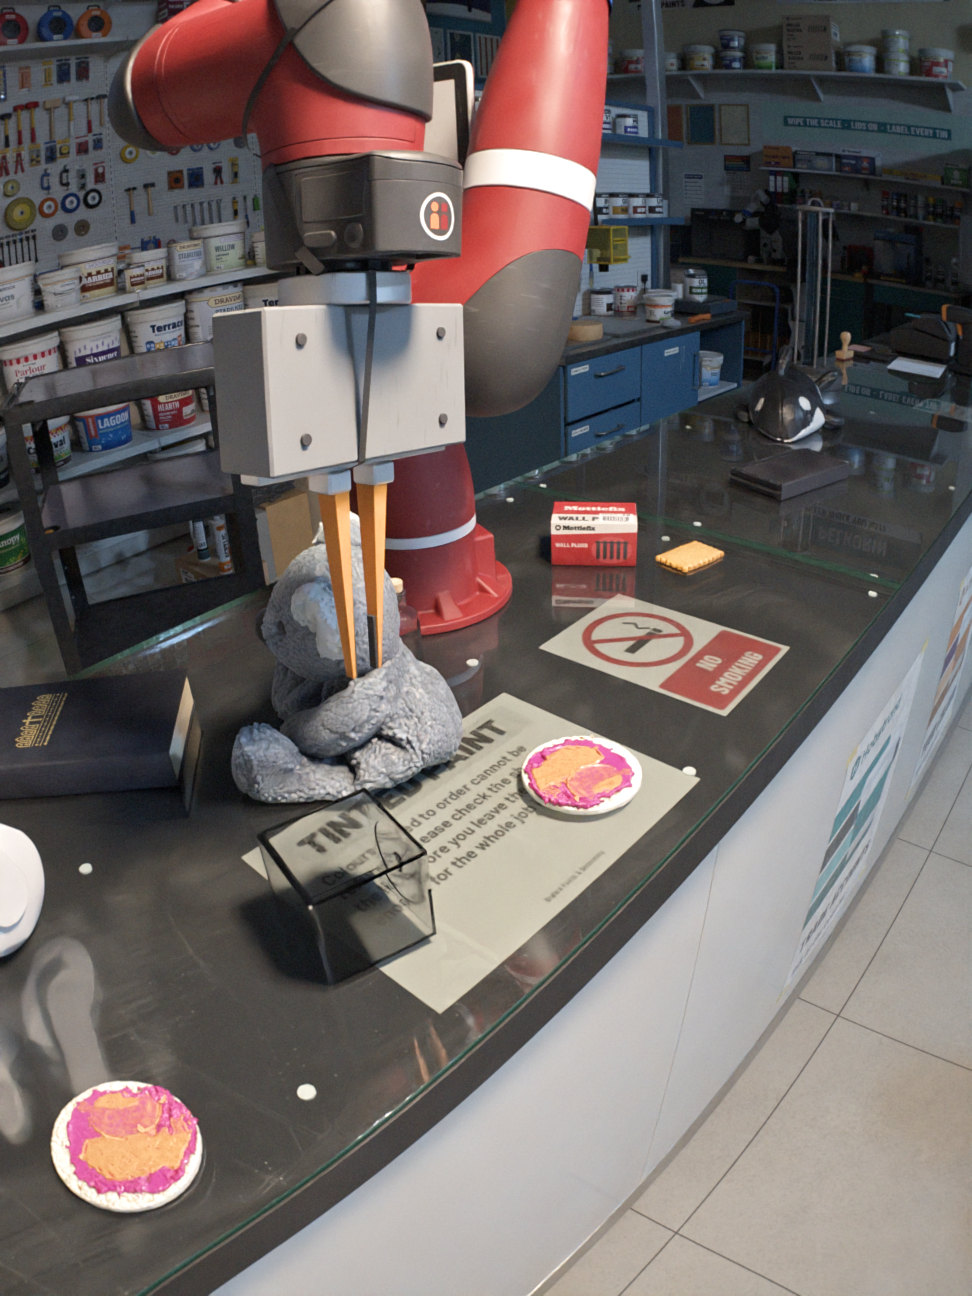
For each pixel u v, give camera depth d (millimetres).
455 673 838
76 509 2423
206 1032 470
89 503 2462
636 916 572
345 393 409
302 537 3544
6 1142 371
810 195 6065
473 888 581
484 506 1237
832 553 1046
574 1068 677
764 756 684
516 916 556
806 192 6067
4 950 483
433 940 539
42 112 4464
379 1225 510
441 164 363
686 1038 944
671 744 718
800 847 1045
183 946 534
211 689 830
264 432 381
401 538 876
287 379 380
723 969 951
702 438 1504
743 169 6524
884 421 1609
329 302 390
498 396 649
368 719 634
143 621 2782
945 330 2133
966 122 5016
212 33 356
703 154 6703
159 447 3782
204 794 683
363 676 642
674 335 3543
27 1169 357
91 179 4965
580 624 911
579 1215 937
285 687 738
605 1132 841
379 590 480
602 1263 1079
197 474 2629
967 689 2307
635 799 656
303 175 365
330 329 393
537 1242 847
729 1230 1106
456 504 883
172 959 523
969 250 3253
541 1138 686
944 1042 1382
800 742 761
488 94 595
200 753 735
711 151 6640
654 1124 1015
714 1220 1131
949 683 1847
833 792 1098
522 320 617
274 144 367
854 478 1299
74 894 574
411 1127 428
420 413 452
